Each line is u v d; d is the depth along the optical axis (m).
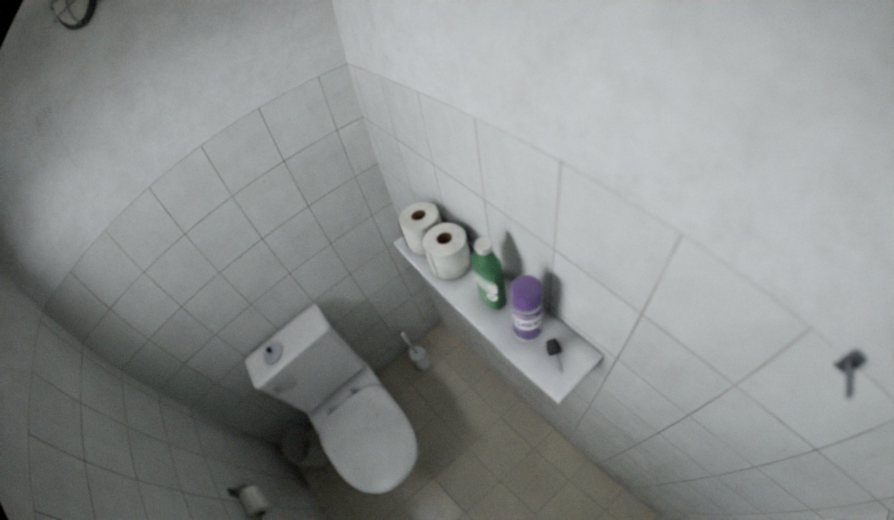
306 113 0.815
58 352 0.281
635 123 0.353
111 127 0.336
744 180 0.299
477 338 1.636
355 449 1.210
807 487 0.470
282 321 1.156
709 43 0.237
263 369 1.033
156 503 0.415
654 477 1.073
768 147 0.259
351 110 0.929
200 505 0.596
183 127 0.526
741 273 0.367
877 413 0.288
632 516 1.452
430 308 1.935
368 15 0.576
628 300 0.570
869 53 0.141
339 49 0.765
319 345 1.162
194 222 0.684
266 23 0.550
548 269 0.705
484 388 1.865
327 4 0.642
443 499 1.488
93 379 0.407
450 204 0.872
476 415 1.771
